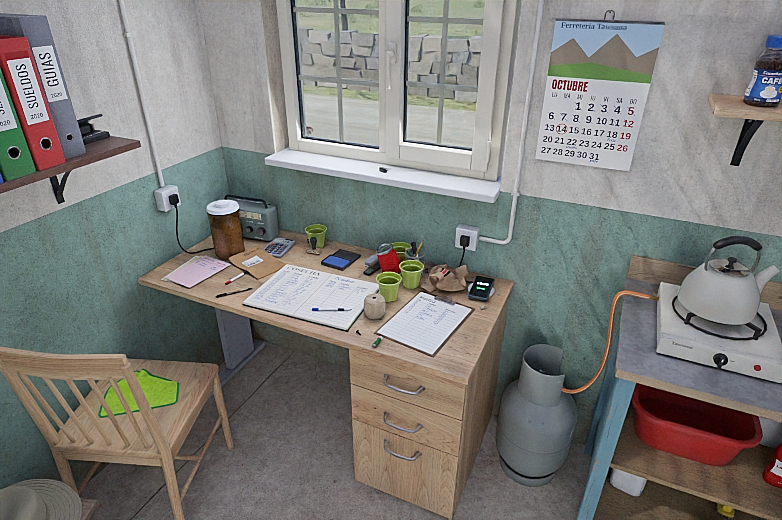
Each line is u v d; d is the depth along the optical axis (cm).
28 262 166.0
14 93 125.0
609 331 172.8
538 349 196.7
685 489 153.2
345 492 202.7
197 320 245.2
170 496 171.4
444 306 185.3
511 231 191.5
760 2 134.5
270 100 213.7
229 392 250.8
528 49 163.0
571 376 210.8
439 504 188.2
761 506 147.7
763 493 151.4
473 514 194.7
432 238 209.5
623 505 185.3
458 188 187.6
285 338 277.2
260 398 247.3
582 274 189.0
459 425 165.7
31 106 129.3
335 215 225.3
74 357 139.6
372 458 192.9
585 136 166.3
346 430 230.2
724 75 144.6
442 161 197.2
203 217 234.4
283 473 210.3
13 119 126.2
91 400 183.4
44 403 153.8
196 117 218.1
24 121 128.5
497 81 177.6
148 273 205.6
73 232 178.0
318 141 221.9
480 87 178.7
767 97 130.6
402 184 195.0
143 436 161.8
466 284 199.4
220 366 267.3
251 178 236.4
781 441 164.9
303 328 174.2
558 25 155.5
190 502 198.6
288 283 197.0
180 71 205.4
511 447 197.4
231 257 212.9
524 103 170.8
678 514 182.3
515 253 196.7
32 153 132.4
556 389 183.5
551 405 187.2
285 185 229.7
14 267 162.3
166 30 195.4
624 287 180.2
